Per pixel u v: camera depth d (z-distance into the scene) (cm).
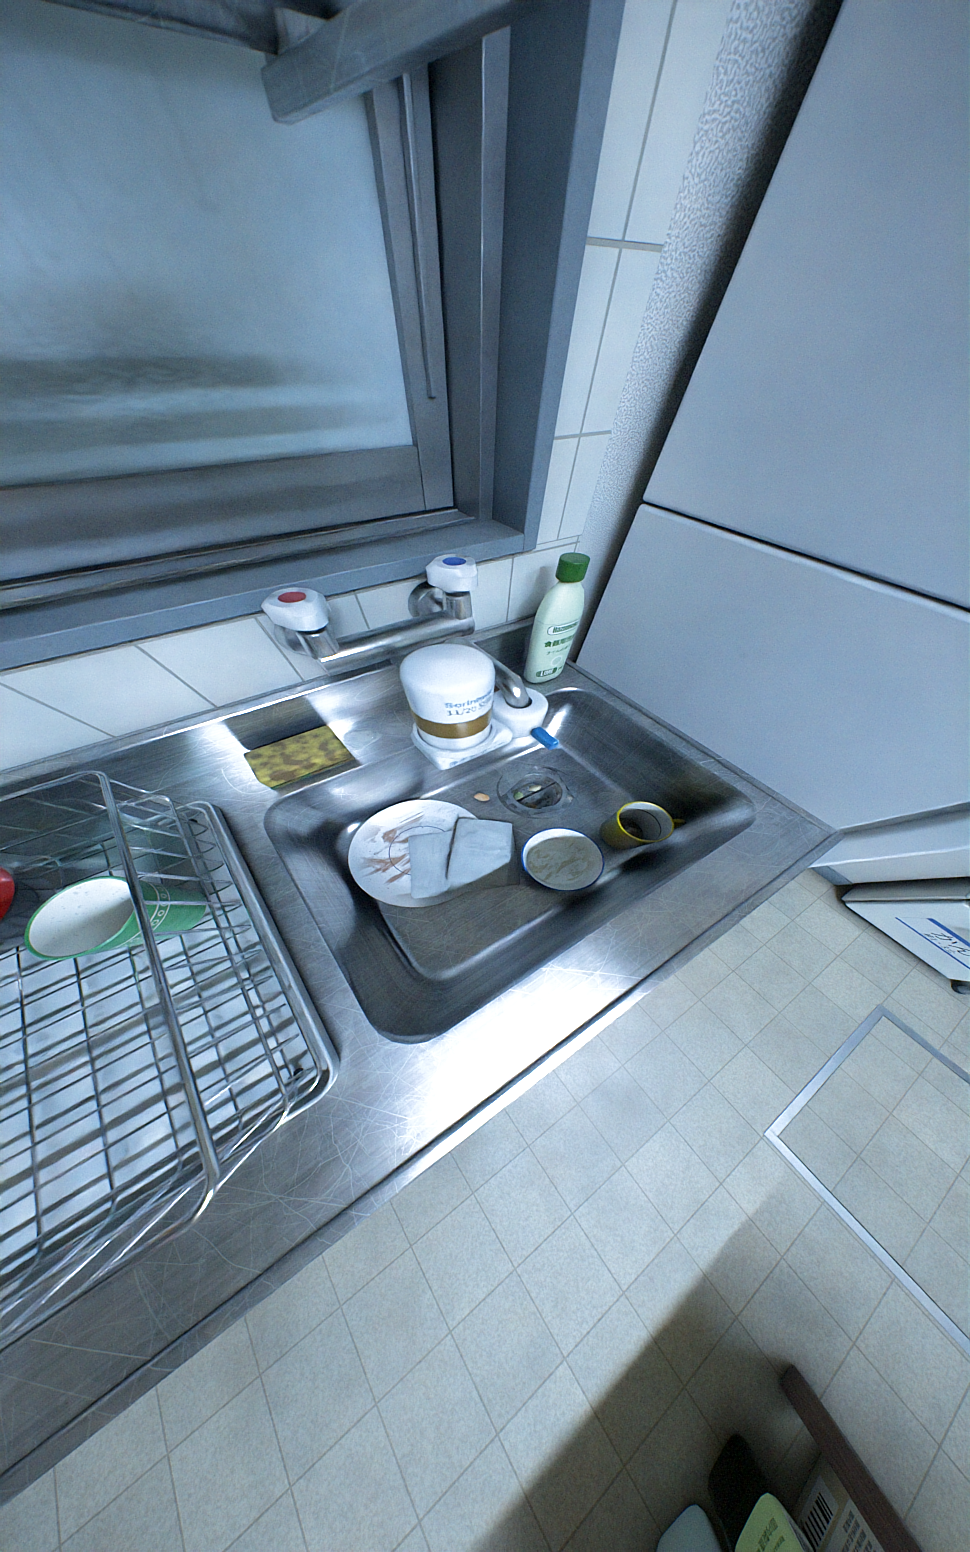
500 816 57.4
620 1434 56.6
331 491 32.5
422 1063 26.7
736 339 25.6
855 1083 83.0
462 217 21.8
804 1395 57.0
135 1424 56.1
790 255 21.9
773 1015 90.5
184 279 20.8
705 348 27.0
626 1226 69.3
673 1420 57.4
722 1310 63.8
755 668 39.1
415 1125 24.7
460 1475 54.3
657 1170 73.9
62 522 26.1
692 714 49.7
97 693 29.7
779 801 41.5
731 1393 58.9
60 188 17.3
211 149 18.2
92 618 25.1
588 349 25.8
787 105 20.5
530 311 23.4
